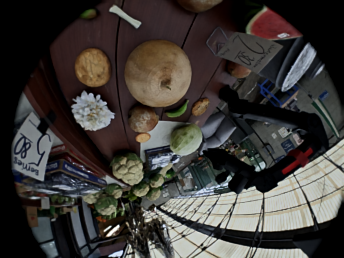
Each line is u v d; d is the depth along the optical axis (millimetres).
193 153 4149
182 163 5177
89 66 64
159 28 64
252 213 1792
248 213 1913
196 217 3731
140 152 435
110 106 164
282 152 1922
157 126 321
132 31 54
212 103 325
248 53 73
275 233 758
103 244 1247
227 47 96
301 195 792
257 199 2095
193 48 117
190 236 2314
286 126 146
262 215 1354
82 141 178
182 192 10594
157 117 245
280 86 337
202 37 94
